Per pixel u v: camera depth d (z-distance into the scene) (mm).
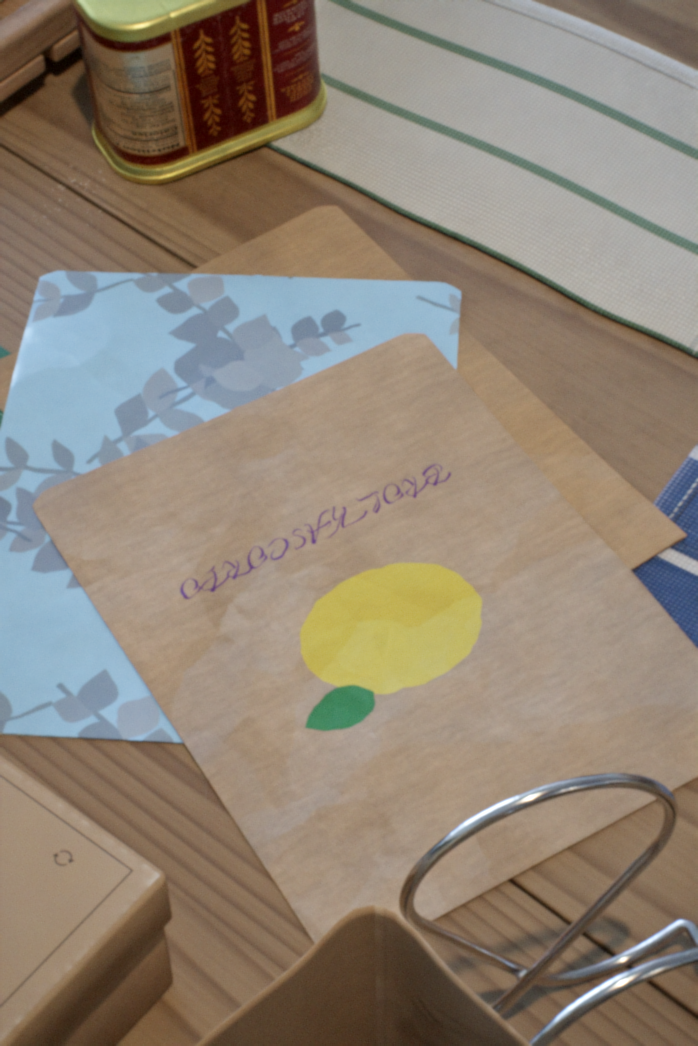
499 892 710
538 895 710
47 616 784
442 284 884
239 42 894
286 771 738
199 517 809
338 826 725
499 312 878
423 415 838
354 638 772
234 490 817
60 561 799
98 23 869
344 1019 503
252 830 725
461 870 714
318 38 986
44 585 793
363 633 773
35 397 844
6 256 904
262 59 907
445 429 834
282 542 800
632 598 780
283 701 755
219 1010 686
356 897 709
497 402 845
